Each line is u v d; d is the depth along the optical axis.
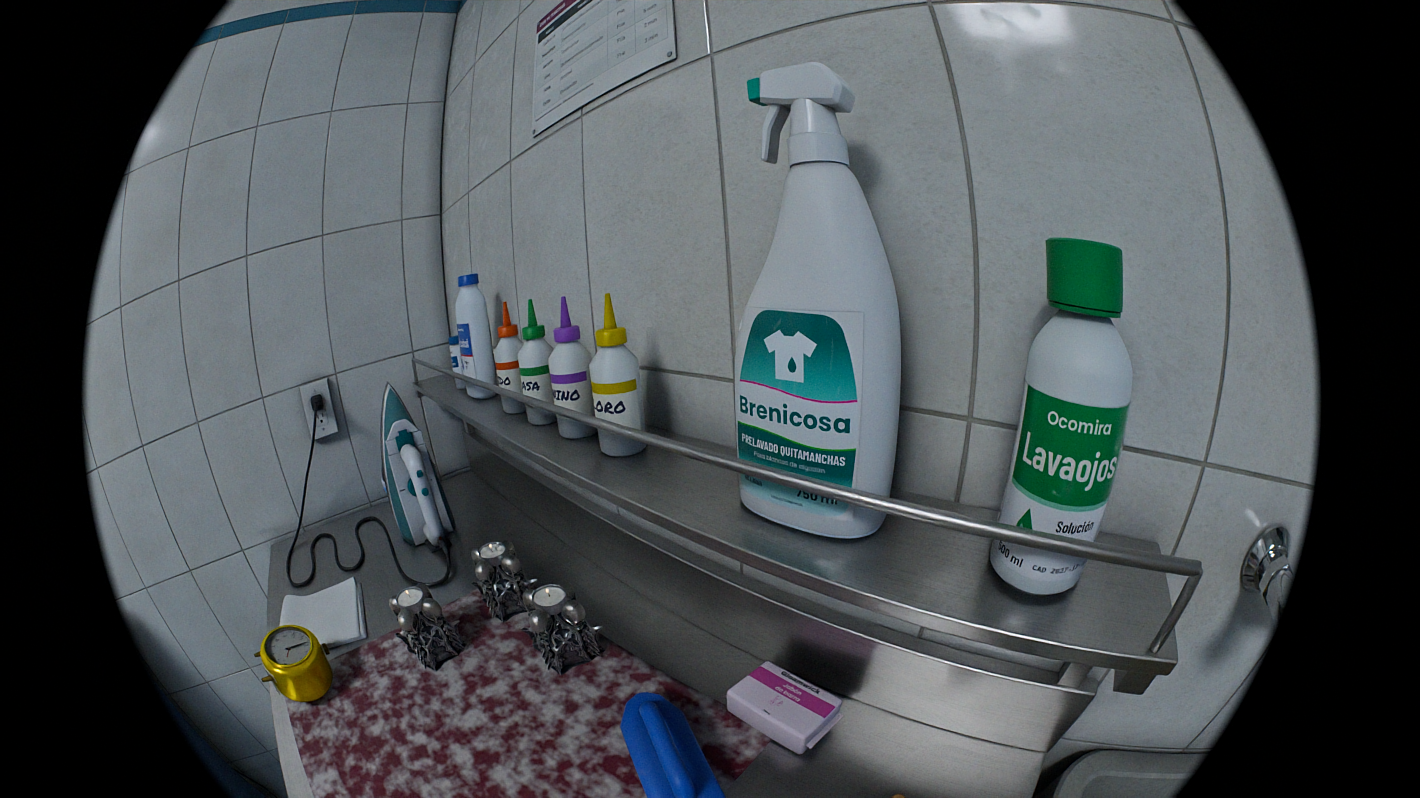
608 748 0.319
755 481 0.284
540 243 0.553
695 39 0.312
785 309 0.238
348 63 0.513
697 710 0.369
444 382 0.786
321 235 0.620
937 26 0.185
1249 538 0.092
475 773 0.261
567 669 0.421
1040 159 0.179
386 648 0.402
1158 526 0.163
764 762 0.299
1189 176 0.100
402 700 0.328
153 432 0.315
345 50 0.489
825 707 0.321
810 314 0.228
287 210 0.535
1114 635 0.118
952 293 0.251
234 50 0.235
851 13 0.219
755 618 0.421
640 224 0.420
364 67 0.550
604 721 0.353
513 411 0.548
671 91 0.349
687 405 0.440
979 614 0.171
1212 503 0.125
